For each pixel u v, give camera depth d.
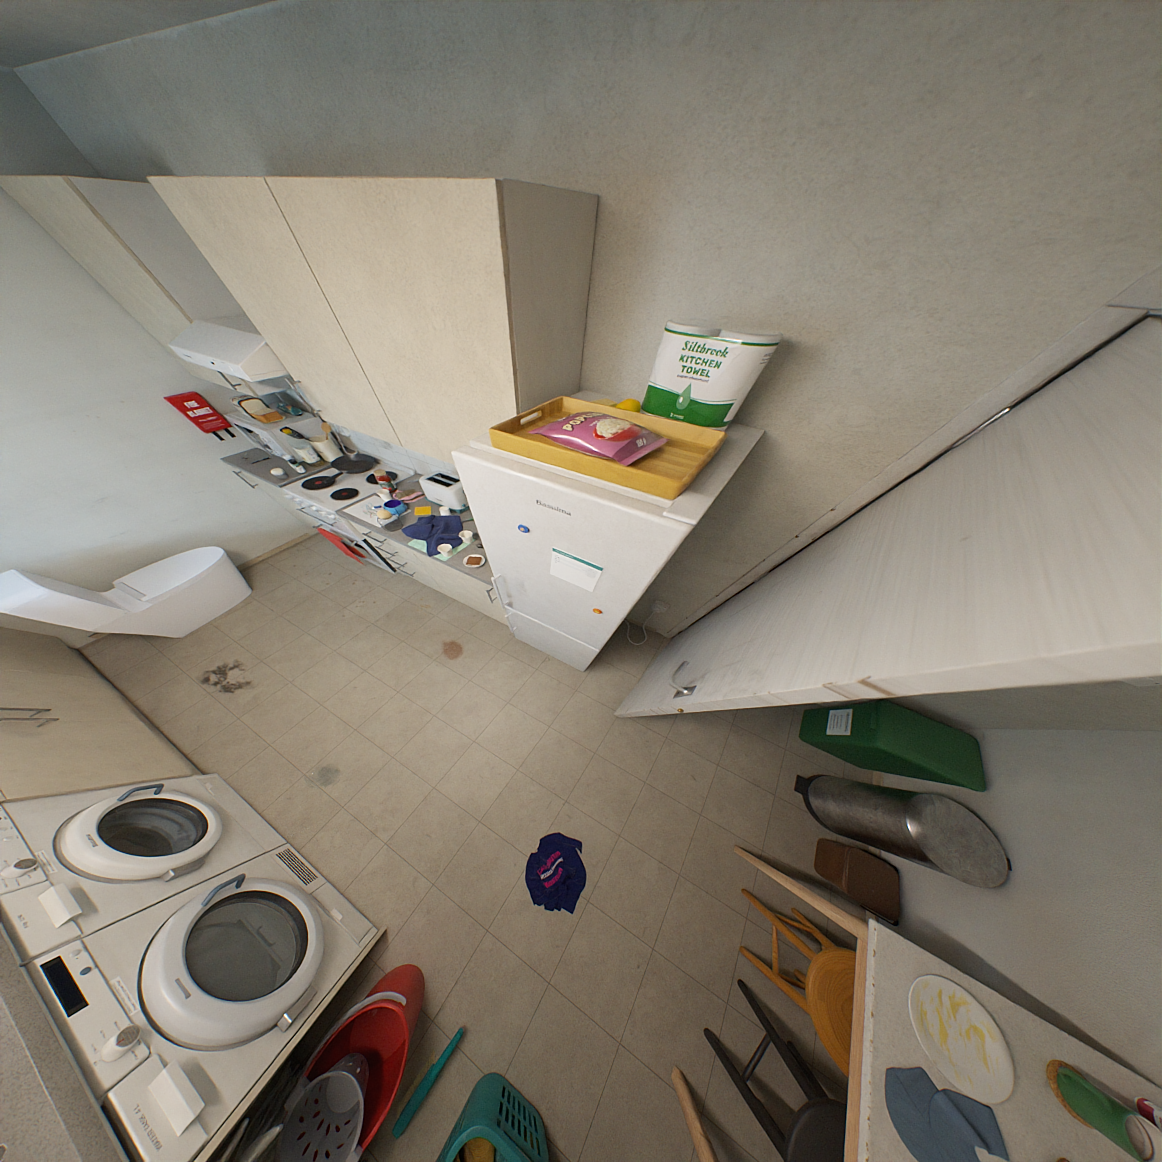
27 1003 0.599
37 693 1.337
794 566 0.978
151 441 1.649
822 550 0.868
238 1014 0.737
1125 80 0.343
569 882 1.303
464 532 1.463
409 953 1.161
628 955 1.179
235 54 0.688
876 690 0.381
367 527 1.546
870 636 0.429
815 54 0.407
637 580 0.705
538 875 1.302
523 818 1.440
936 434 0.645
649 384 0.704
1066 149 0.384
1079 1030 0.779
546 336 0.708
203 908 0.903
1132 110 0.352
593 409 0.736
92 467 1.548
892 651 0.375
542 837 1.396
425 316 0.684
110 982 0.703
